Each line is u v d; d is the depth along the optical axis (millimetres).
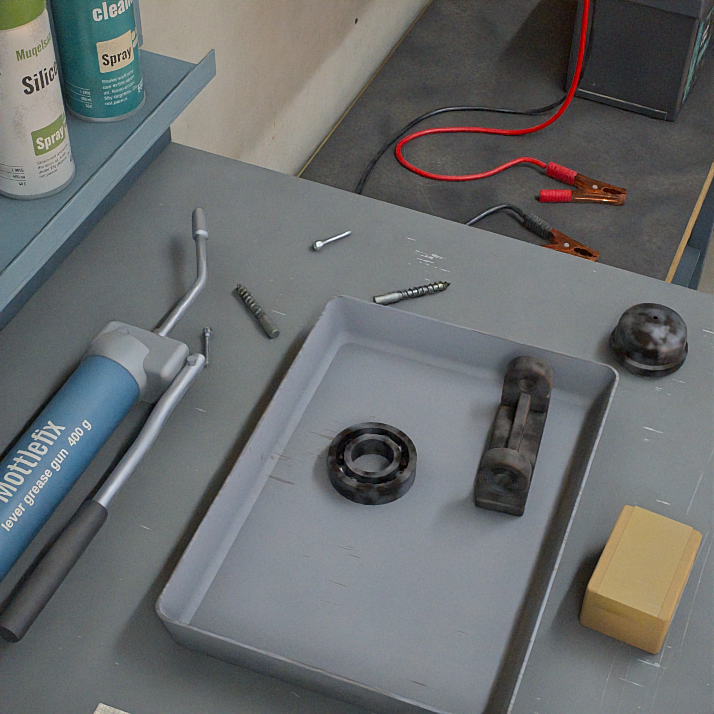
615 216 1761
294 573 1011
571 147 1867
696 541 985
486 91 1960
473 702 936
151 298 1229
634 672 959
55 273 1251
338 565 1017
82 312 1214
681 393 1154
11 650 965
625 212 1768
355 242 1288
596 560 1028
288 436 1107
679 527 994
